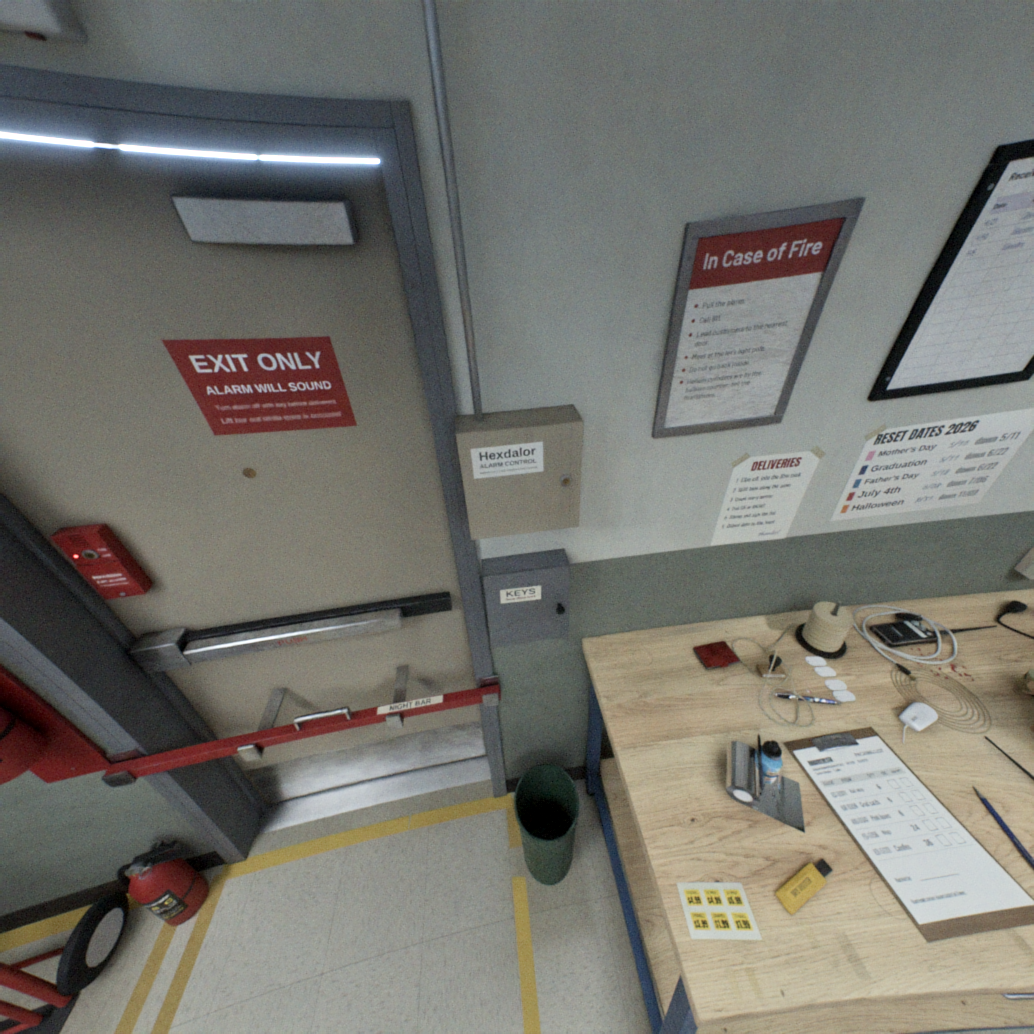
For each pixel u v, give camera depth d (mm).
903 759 1157
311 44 653
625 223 808
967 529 1392
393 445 1135
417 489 1217
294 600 1374
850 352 1016
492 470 939
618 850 1781
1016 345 1061
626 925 1505
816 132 790
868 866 1000
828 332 982
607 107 725
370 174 845
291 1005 1551
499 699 1478
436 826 1862
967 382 1089
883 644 1408
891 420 1135
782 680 1313
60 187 820
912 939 926
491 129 717
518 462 938
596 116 728
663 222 817
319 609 1410
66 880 1693
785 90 755
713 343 945
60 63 646
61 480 1081
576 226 799
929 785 1117
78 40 626
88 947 1592
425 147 717
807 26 723
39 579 1147
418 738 1887
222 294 916
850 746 1171
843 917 941
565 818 1772
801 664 1354
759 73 738
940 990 884
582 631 1431
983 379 1091
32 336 926
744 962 892
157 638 1338
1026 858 1023
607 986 1534
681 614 1452
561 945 1599
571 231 801
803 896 953
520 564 1171
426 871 1758
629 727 1210
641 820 1050
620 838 1634
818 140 796
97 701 1257
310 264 904
